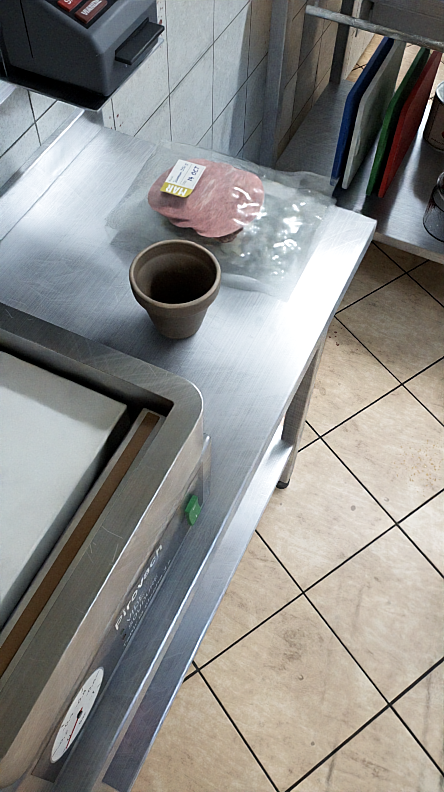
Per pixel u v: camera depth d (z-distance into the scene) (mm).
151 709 1298
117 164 1123
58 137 1063
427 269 2240
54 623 511
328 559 1720
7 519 586
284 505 1793
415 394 1986
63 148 1084
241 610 1648
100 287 986
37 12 778
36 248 1022
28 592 542
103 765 674
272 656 1595
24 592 592
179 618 760
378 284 2200
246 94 1787
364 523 1774
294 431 1554
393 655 1605
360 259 1058
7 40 829
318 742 1504
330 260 1028
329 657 1598
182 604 755
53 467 612
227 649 1602
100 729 688
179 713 1525
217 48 1512
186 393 619
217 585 1424
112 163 1124
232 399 895
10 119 964
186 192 975
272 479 1554
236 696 1548
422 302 2167
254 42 1700
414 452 1887
